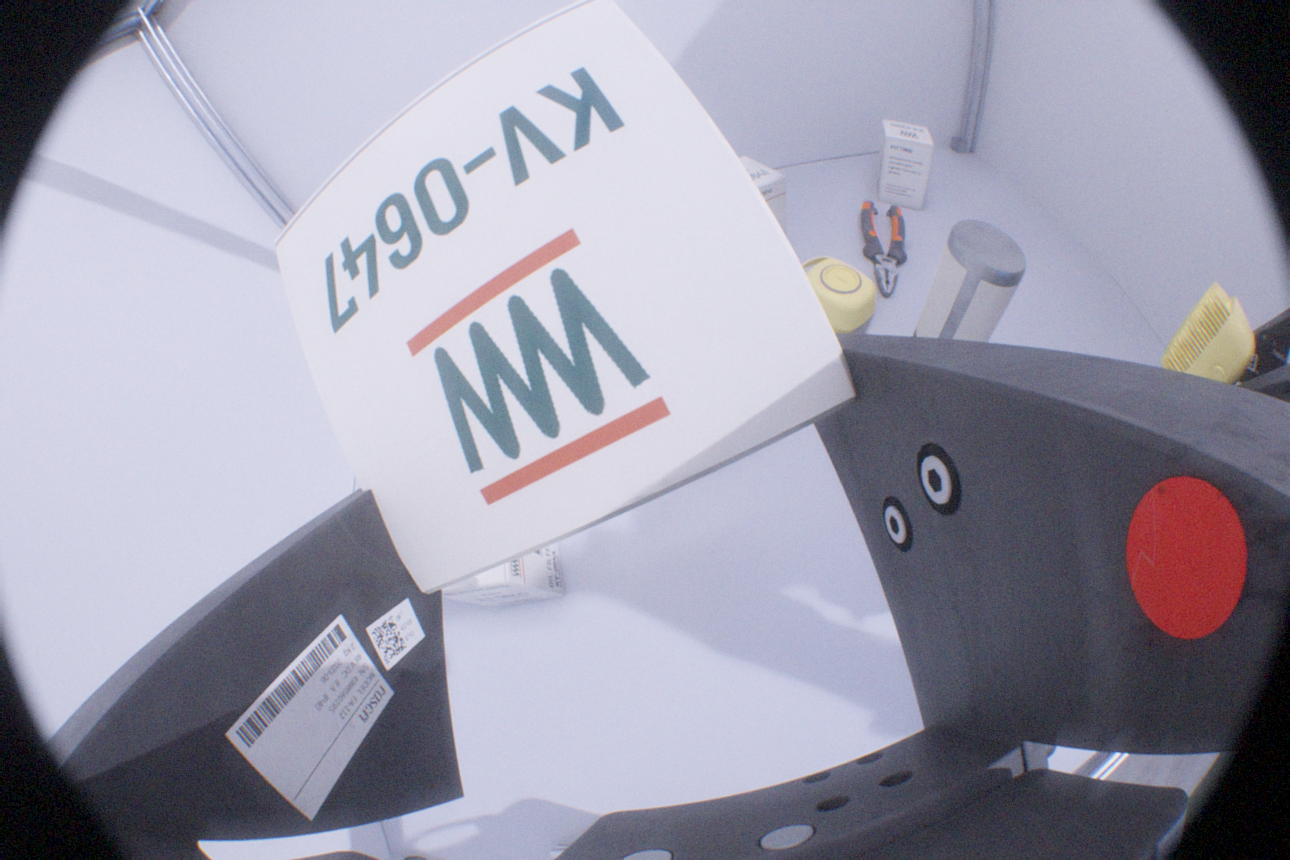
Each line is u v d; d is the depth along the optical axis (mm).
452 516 64
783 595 330
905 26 356
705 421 57
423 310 58
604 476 60
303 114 323
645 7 350
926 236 473
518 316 57
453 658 370
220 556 262
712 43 409
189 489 244
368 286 58
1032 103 334
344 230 57
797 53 426
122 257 152
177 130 182
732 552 360
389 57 315
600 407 58
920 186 463
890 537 52
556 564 381
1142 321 304
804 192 571
